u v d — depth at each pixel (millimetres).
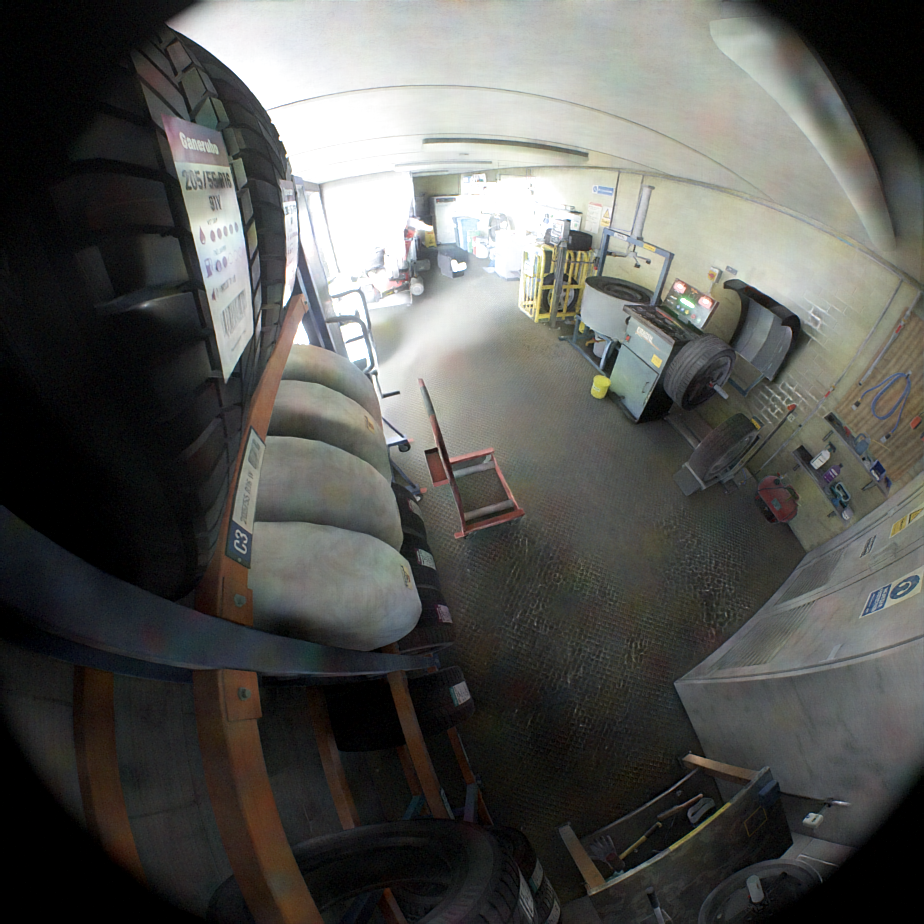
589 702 1212
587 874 398
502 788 939
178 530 127
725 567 1624
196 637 158
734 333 1840
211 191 78
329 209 3713
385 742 669
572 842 622
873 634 332
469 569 1717
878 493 939
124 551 121
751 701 691
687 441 2350
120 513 97
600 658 1361
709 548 1727
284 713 695
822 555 1258
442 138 1386
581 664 1349
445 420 2505
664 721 1083
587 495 2035
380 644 670
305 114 522
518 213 4517
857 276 732
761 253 1363
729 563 1639
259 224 169
